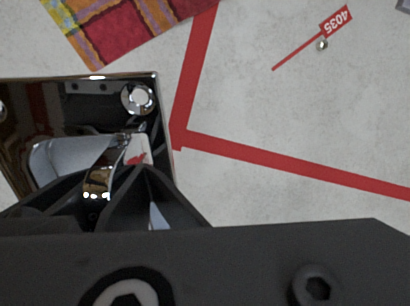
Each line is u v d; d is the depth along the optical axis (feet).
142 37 1.134
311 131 1.419
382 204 1.658
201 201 1.443
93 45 1.114
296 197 1.535
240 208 1.496
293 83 1.320
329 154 1.481
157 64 1.191
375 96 1.416
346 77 1.355
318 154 1.469
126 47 1.133
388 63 1.369
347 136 1.464
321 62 1.310
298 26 1.238
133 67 1.178
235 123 1.336
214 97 1.279
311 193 1.543
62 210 0.194
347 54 1.318
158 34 1.141
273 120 1.364
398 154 1.558
